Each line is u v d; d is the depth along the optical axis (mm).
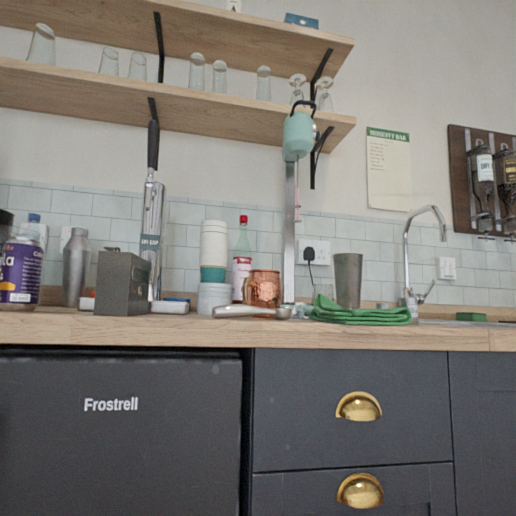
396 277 1278
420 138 1395
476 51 1522
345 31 1386
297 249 1194
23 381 485
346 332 555
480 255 1372
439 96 1445
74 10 1030
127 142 1139
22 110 1082
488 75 1519
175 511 504
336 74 1263
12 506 463
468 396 610
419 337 582
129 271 504
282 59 1198
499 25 1573
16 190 1041
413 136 1389
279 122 1089
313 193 1260
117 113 1076
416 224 1327
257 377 535
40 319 464
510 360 639
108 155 1121
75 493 480
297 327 539
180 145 1177
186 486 511
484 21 1557
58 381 494
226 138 1207
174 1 1004
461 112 1458
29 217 904
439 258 1304
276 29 1070
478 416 609
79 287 909
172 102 1005
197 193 1167
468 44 1518
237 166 1211
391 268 1279
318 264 1182
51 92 980
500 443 620
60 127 1100
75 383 498
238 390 546
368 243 1272
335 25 1380
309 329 543
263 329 527
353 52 1381
